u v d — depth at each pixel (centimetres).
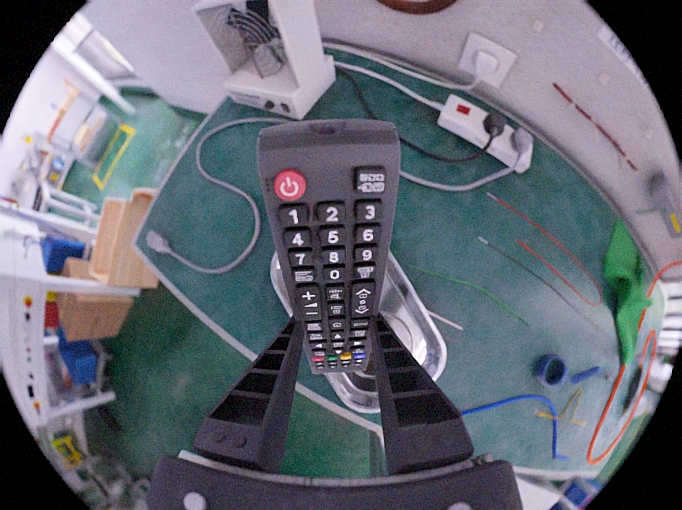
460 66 28.8
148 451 99.3
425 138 31.9
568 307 25.3
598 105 15.2
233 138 35.6
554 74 17.9
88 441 104.2
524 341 25.8
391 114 33.1
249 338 30.1
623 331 20.6
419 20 24.4
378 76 34.1
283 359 8.8
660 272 17.1
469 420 24.9
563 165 28.7
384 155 6.6
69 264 77.5
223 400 6.4
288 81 29.6
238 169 34.3
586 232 26.4
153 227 34.9
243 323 30.5
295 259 8.7
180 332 110.3
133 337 113.6
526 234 28.1
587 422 19.7
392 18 26.4
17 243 35.4
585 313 24.5
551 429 21.7
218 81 73.7
